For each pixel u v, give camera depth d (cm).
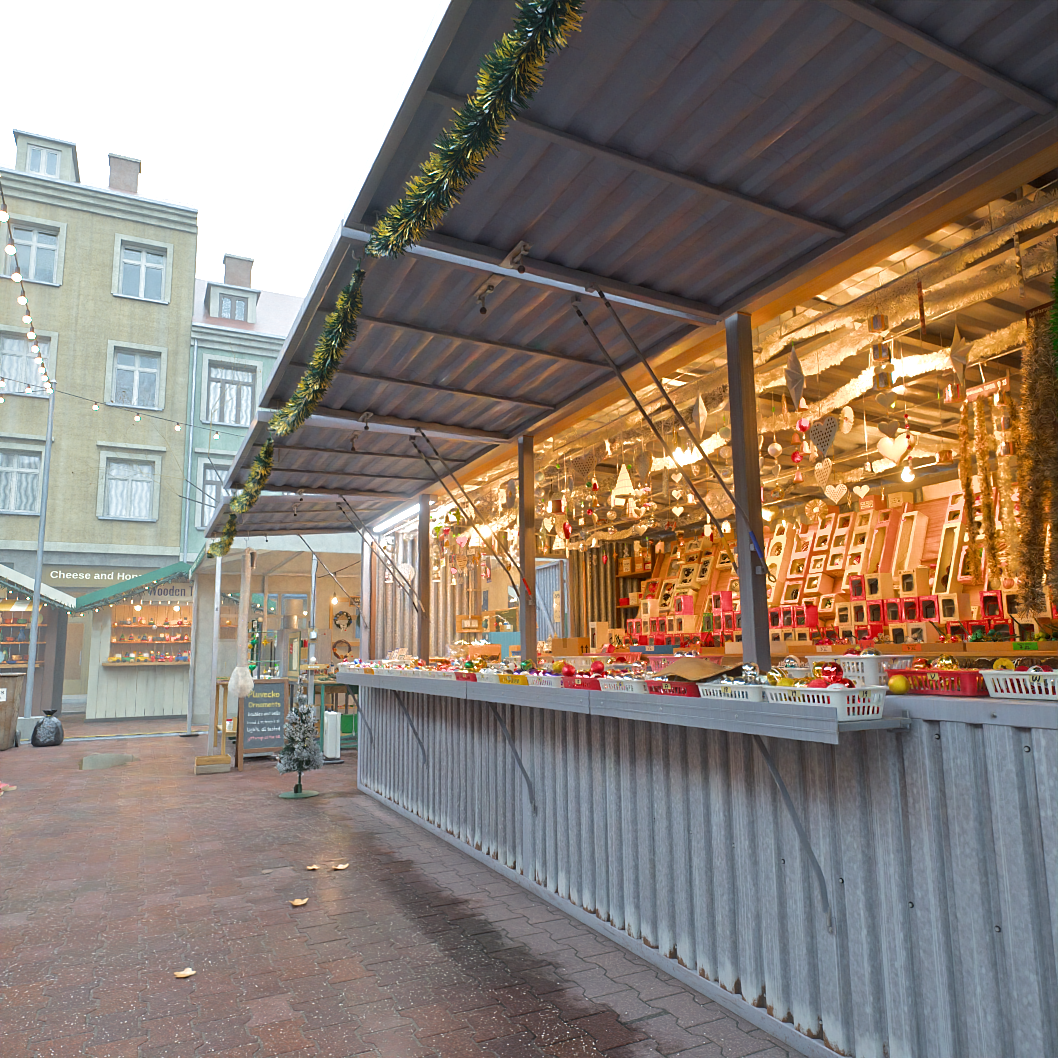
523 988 255.7
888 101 158.4
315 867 403.9
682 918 260.4
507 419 363.5
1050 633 250.9
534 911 331.4
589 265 225.2
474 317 255.6
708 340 278.3
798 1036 213.1
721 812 245.9
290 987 259.5
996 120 163.4
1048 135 167.4
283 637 1052.9
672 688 231.9
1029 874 161.9
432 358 291.1
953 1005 175.7
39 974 272.9
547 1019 233.9
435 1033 226.1
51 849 451.9
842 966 203.2
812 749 214.5
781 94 156.9
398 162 179.9
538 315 257.0
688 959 256.6
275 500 492.9
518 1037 223.2
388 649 670.6
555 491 577.0
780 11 135.3
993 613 276.2
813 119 163.9
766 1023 223.9
